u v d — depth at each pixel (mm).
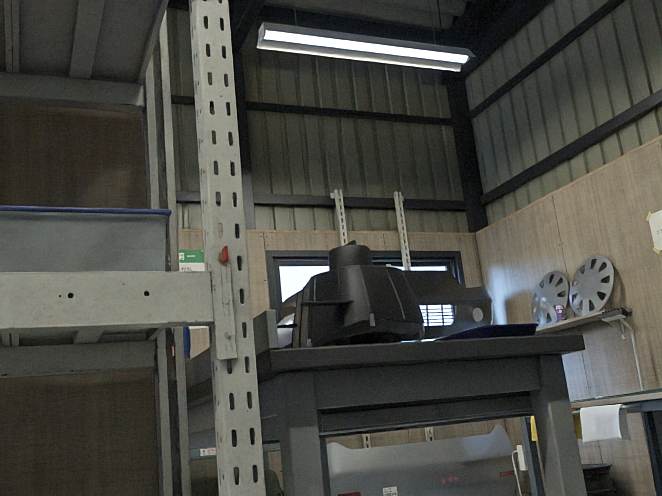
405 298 1278
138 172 1699
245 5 4754
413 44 4058
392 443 4877
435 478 4439
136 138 1720
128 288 1011
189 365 1609
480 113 5802
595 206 4431
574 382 4593
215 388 1049
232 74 1165
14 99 1555
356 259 1329
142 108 1655
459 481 4500
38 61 1556
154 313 1015
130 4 1394
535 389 1310
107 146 1688
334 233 5143
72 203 1622
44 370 1418
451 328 4846
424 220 5645
